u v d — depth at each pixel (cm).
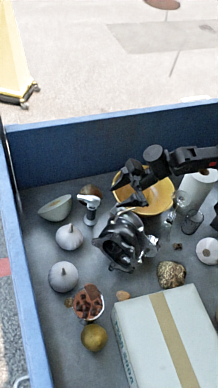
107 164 132.2
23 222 116.6
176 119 124.8
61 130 108.4
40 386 57.4
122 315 85.8
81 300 87.2
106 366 88.6
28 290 68.6
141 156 136.0
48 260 107.7
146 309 87.5
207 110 127.0
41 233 114.3
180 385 76.4
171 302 89.6
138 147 130.4
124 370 88.4
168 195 123.8
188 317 87.3
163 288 104.4
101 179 134.5
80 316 84.4
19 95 277.4
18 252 74.2
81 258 109.5
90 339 83.6
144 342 81.9
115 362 89.5
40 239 112.7
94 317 84.6
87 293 87.1
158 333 83.7
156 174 91.4
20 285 69.1
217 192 136.6
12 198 84.2
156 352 80.6
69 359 88.8
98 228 118.2
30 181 123.8
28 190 126.6
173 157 91.9
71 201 115.4
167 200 122.8
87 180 133.3
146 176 91.8
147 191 130.4
